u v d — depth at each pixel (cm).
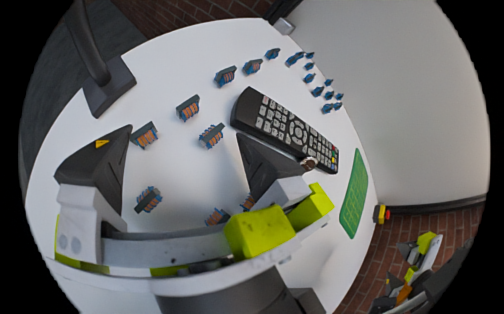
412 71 11.0
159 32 61.4
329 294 19.6
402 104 18.2
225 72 11.8
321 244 18.6
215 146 12.8
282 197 6.7
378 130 28.5
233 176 13.2
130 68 8.6
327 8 14.5
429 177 18.3
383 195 41.0
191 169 11.3
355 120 32.4
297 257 15.6
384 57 14.8
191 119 12.0
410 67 10.9
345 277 24.5
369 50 16.4
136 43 68.6
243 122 12.5
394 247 35.4
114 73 6.8
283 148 15.5
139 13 45.5
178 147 11.0
